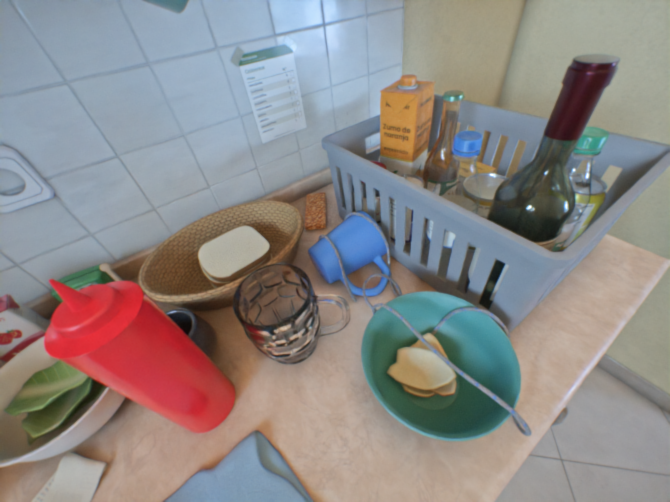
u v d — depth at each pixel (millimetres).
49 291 477
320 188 691
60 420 309
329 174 686
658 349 962
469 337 349
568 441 1002
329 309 439
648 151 375
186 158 495
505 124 504
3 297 395
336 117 632
